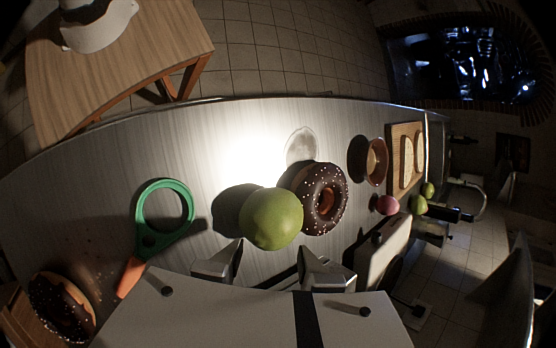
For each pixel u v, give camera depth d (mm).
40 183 85
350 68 1586
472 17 593
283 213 175
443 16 921
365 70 1733
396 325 62
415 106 1859
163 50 266
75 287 105
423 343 302
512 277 174
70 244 113
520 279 124
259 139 218
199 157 185
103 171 132
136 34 222
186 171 180
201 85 938
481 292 296
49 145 170
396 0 1286
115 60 216
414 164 480
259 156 222
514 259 196
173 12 246
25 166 68
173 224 180
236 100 194
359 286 360
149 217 165
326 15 1318
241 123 203
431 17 1066
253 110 207
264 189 197
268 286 266
